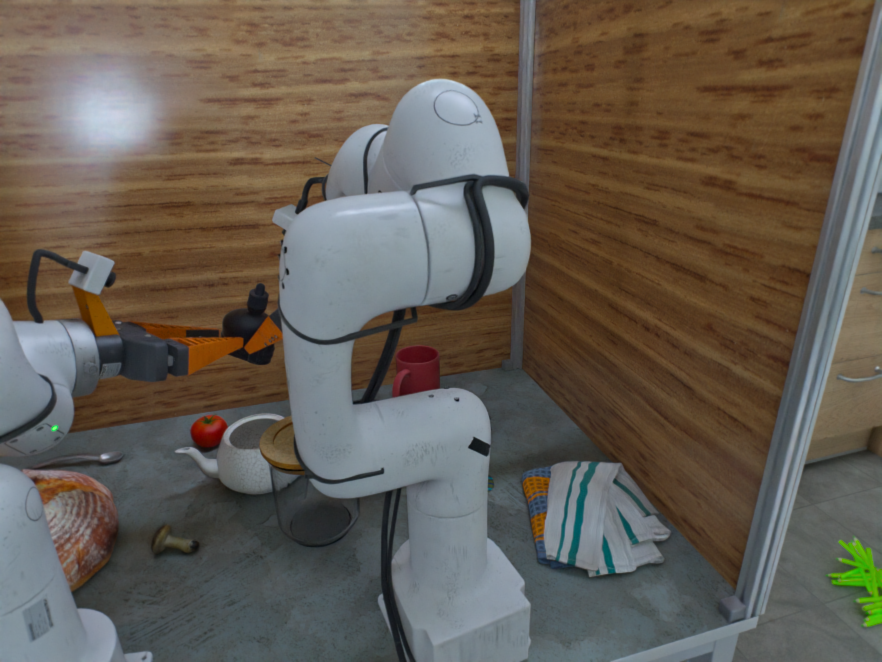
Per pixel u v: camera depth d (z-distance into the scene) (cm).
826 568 157.3
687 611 62.9
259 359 73.2
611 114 77.0
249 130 90.2
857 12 44.0
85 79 81.9
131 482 86.3
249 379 105.3
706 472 67.6
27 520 43.6
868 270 166.2
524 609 54.9
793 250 52.2
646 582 66.7
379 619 62.7
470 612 54.4
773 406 56.7
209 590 67.0
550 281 101.3
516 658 57.2
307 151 93.8
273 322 63.9
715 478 66.2
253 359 73.2
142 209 90.0
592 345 89.8
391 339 47.8
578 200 88.4
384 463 47.3
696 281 65.1
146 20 81.4
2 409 41.8
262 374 105.7
